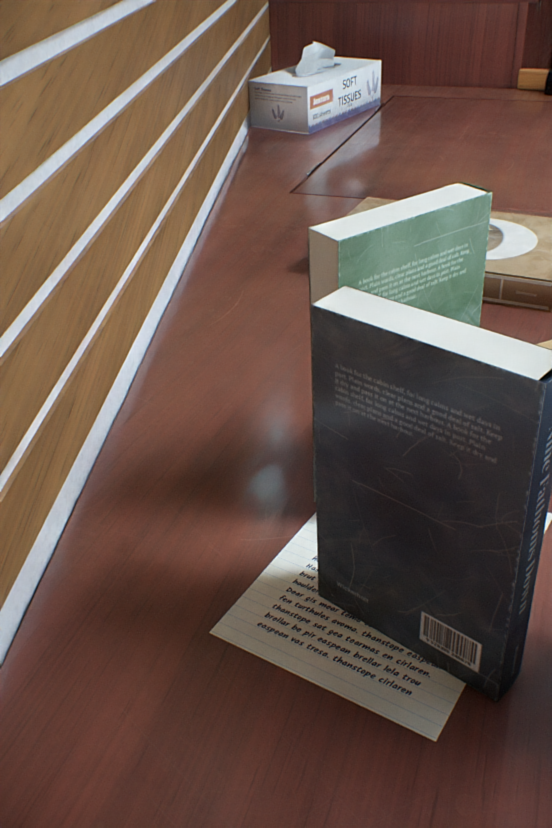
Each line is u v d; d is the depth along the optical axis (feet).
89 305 1.762
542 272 2.344
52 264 1.547
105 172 1.864
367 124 4.251
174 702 1.269
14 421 1.382
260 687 1.286
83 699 1.280
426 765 1.161
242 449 1.834
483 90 4.819
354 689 1.274
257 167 3.676
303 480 1.729
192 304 2.487
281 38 5.184
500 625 1.164
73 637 1.388
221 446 1.847
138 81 2.181
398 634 1.336
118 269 1.972
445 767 1.157
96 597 1.465
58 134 1.572
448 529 1.151
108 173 1.887
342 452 1.233
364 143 3.944
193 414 1.964
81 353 1.751
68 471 1.643
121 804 1.130
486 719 1.220
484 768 1.153
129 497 1.704
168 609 1.434
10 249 1.360
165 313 2.441
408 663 1.312
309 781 1.147
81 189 1.705
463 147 3.817
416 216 1.375
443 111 4.423
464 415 1.041
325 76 4.198
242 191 3.394
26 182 1.454
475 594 1.171
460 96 4.710
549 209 3.066
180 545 1.573
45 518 1.524
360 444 1.198
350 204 3.203
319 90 4.100
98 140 1.813
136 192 2.125
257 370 2.131
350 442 1.211
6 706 1.275
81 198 1.705
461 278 1.514
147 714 1.252
